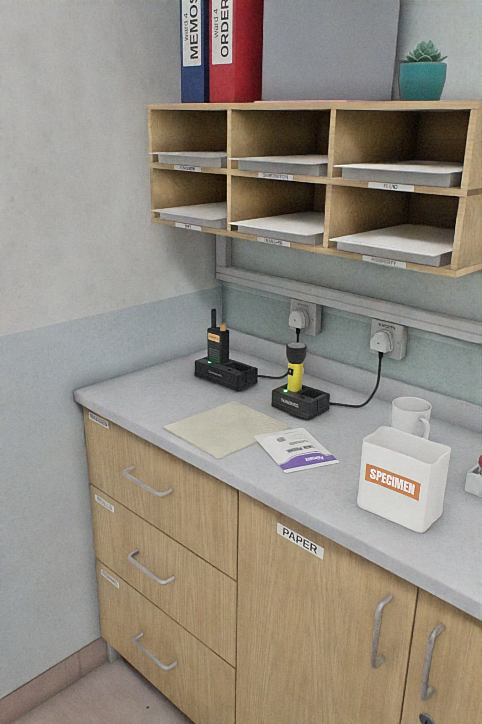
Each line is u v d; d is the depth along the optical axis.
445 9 1.260
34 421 1.564
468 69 1.257
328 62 1.278
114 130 1.516
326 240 1.228
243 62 1.313
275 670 1.342
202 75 1.367
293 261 1.688
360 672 1.162
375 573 1.078
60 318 1.542
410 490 1.064
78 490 1.716
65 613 1.795
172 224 1.531
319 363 1.695
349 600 1.137
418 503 1.058
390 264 1.141
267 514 1.237
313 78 1.295
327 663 1.220
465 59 1.257
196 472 1.369
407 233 1.253
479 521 1.108
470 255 1.080
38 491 1.625
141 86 1.537
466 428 1.438
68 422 1.636
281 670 1.327
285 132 1.446
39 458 1.602
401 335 1.477
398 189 1.095
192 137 1.594
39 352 1.525
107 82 1.471
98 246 1.566
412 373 1.516
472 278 1.356
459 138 1.291
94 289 1.590
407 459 1.052
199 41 1.350
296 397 1.478
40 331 1.513
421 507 1.057
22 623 1.696
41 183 1.420
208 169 1.402
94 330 1.621
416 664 1.063
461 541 1.054
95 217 1.539
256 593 1.323
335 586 1.153
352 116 1.181
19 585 1.658
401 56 1.346
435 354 1.461
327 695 1.243
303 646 1.258
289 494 1.181
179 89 1.617
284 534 1.216
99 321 1.625
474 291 1.359
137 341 1.729
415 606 1.037
